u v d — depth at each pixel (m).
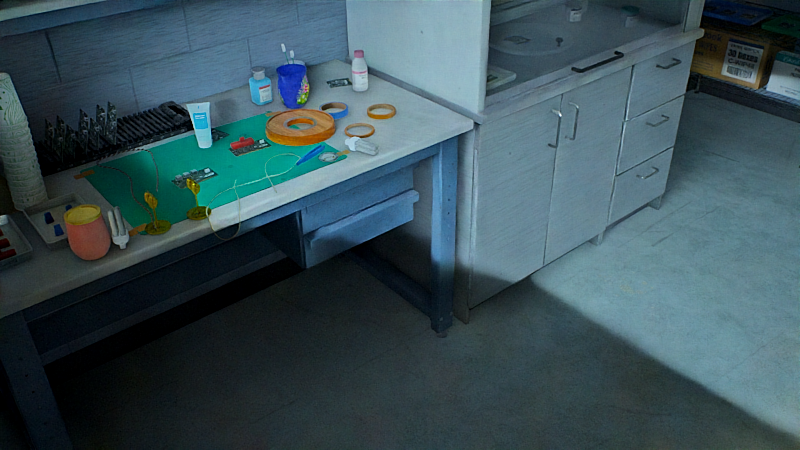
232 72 2.431
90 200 1.838
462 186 2.431
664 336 2.642
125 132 2.112
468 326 2.706
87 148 2.022
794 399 2.376
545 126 2.487
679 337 2.637
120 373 2.528
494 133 2.322
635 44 2.676
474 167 2.350
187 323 2.737
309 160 1.997
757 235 3.182
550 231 2.791
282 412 2.365
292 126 2.184
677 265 3.006
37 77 2.041
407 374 2.501
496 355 2.573
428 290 2.691
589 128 2.671
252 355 2.593
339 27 2.637
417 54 2.367
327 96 2.378
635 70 2.715
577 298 2.835
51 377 2.456
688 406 2.358
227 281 2.785
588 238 3.009
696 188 3.533
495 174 2.415
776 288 2.867
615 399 2.389
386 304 2.823
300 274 2.996
